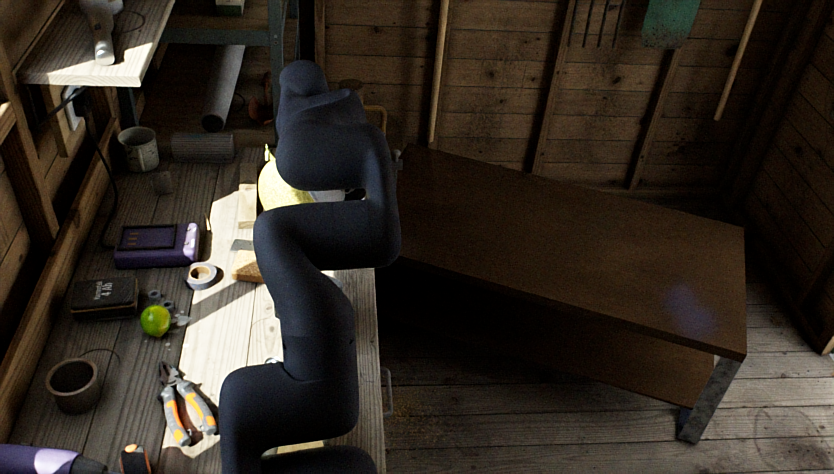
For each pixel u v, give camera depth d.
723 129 3.159
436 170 2.582
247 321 1.402
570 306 2.125
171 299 1.430
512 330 2.403
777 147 2.980
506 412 2.347
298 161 0.900
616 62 2.901
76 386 1.257
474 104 2.969
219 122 1.915
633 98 3.017
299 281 0.801
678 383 2.287
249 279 1.478
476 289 2.537
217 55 2.141
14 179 1.320
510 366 2.495
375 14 2.684
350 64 2.806
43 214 1.376
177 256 1.477
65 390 1.245
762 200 3.078
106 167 1.575
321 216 0.855
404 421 2.290
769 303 2.842
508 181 2.566
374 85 2.873
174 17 1.754
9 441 1.167
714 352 2.056
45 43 1.317
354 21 2.695
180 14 1.769
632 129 3.117
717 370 2.092
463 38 2.777
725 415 2.409
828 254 2.601
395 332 2.572
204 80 2.204
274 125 1.907
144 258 1.466
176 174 1.739
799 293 2.761
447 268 2.196
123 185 1.690
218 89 1.990
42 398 1.233
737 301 2.187
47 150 1.495
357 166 0.909
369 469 0.841
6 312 1.311
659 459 2.258
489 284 2.175
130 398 1.248
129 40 1.352
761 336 2.701
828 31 2.673
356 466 0.835
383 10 2.677
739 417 2.407
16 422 1.194
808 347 2.678
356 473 0.829
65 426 1.196
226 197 1.687
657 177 3.300
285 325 0.815
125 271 1.478
